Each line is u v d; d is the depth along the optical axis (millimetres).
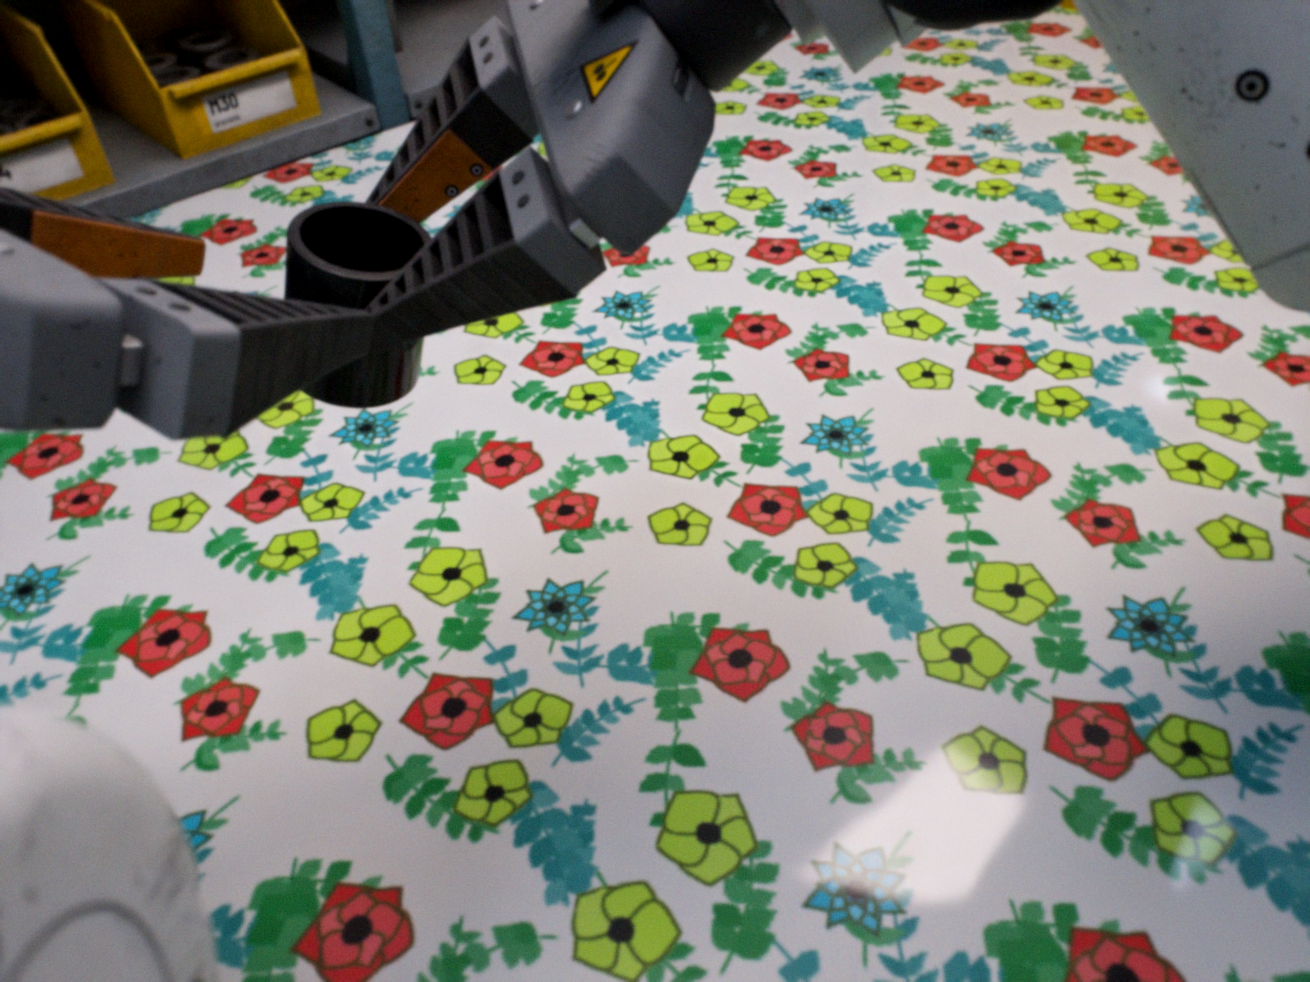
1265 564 546
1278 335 696
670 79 302
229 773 485
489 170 382
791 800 459
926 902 422
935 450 628
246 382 254
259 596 568
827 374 690
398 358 376
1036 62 1068
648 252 822
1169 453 614
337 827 461
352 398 379
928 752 473
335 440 666
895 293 759
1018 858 433
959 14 296
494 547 586
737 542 579
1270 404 643
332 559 586
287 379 278
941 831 444
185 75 1106
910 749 475
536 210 302
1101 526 573
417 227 376
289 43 1092
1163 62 290
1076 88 1014
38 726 128
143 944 141
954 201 858
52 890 121
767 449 637
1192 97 289
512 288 320
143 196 1021
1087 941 407
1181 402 649
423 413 682
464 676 520
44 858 120
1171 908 414
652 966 408
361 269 394
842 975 402
